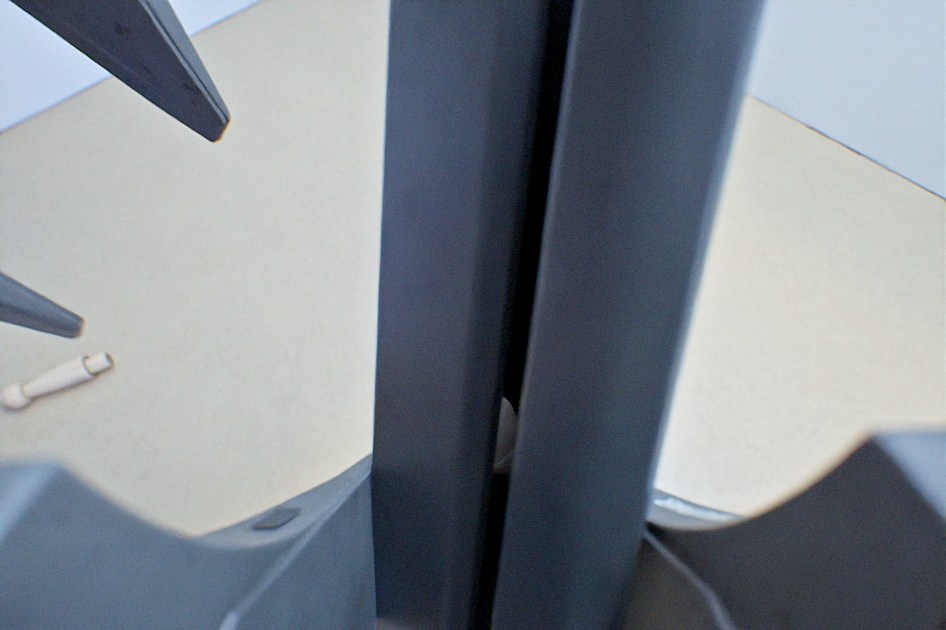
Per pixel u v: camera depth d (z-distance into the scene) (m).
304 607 0.070
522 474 0.069
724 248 0.500
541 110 0.084
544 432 0.065
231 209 0.540
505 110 0.069
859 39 0.489
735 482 0.397
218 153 0.579
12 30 0.556
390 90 0.084
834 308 0.466
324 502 0.086
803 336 0.454
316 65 0.648
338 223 0.527
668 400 0.057
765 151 0.559
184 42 0.098
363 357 0.455
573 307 0.059
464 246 0.076
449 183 0.077
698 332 0.458
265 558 0.060
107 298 0.492
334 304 0.482
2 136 0.602
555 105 0.083
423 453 0.092
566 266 0.059
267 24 0.691
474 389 0.081
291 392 0.441
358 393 0.439
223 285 0.495
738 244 0.502
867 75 0.502
